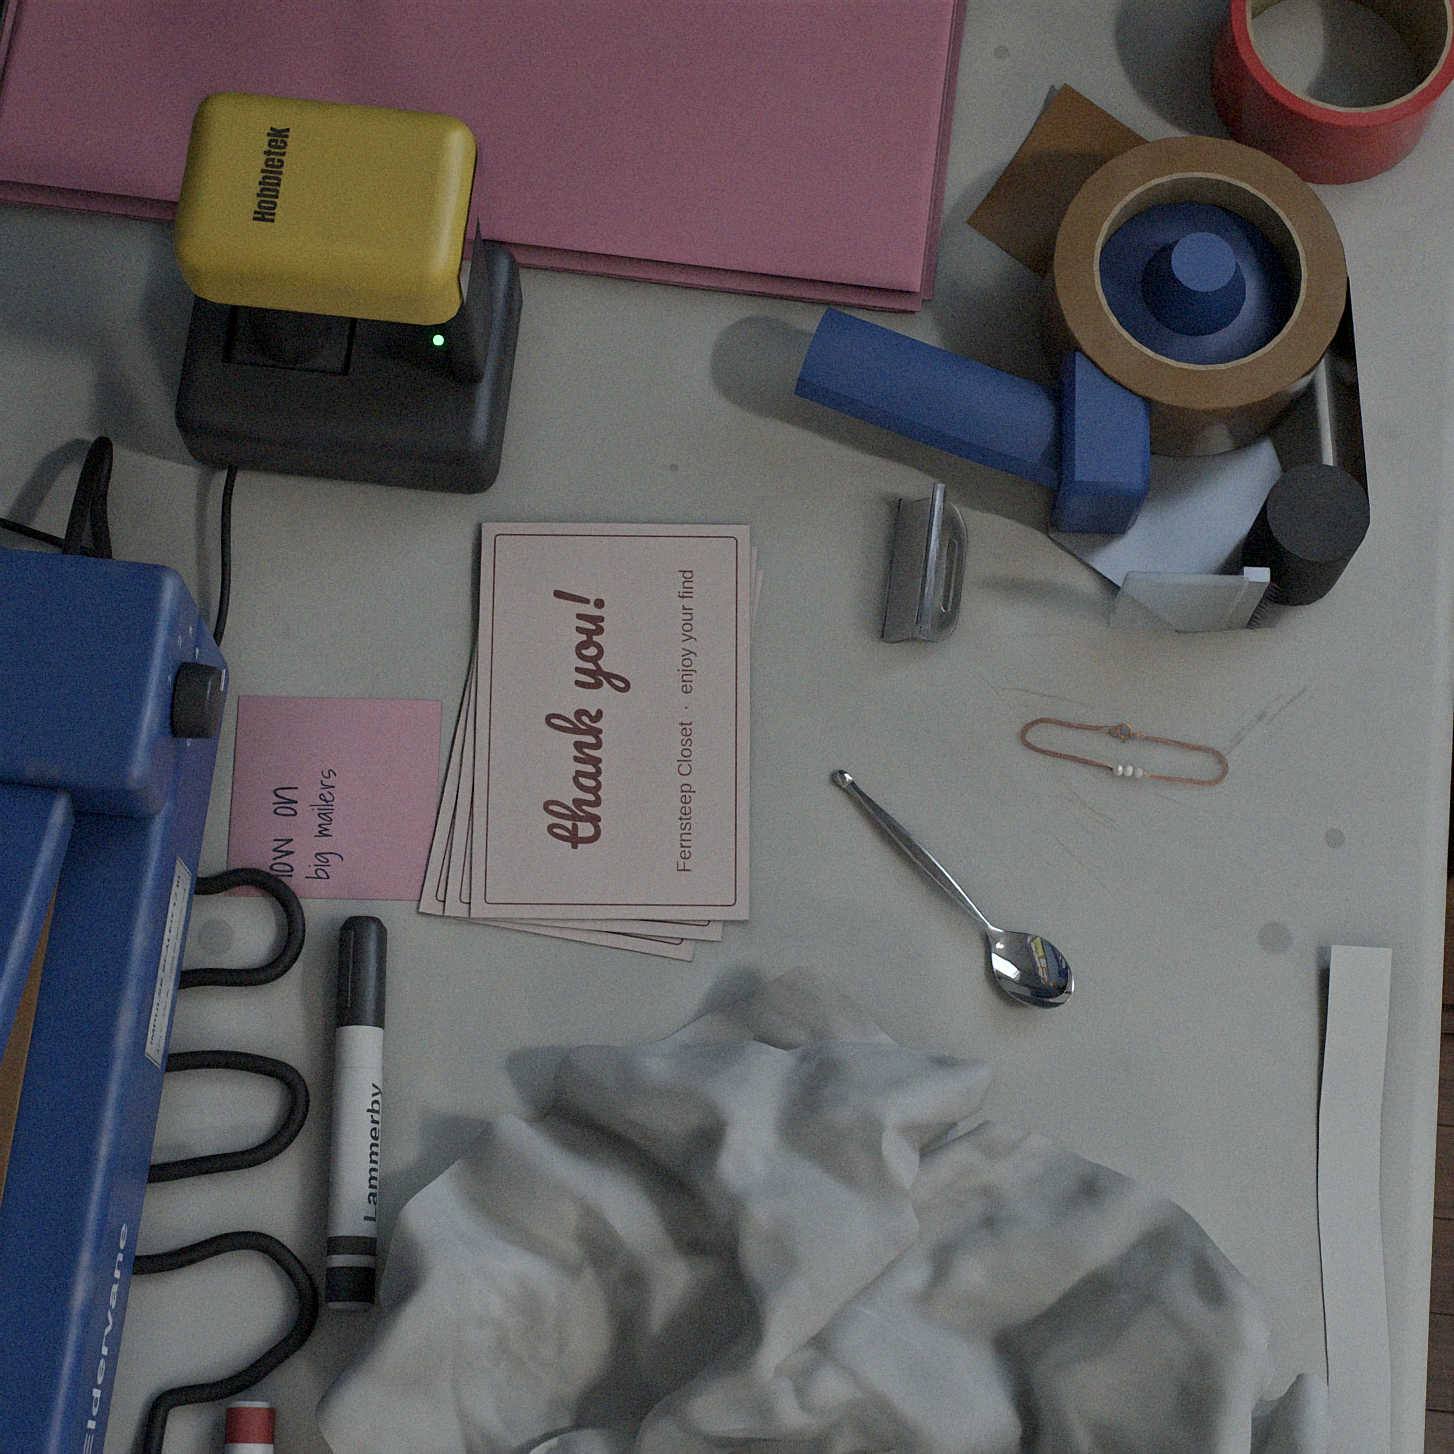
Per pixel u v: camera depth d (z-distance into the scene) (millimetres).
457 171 959
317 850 1063
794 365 1119
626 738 1073
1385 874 1066
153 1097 1010
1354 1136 1038
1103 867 1065
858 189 1126
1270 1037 1048
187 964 1051
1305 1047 1048
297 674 1082
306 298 966
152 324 1120
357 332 1071
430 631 1087
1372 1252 1027
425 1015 1047
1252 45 1106
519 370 1117
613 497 1103
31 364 1115
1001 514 1103
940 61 1142
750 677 1084
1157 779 1075
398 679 1082
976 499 1104
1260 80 1101
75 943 976
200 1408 1008
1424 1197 1035
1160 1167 1035
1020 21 1161
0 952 909
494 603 1086
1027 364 1120
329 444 1064
